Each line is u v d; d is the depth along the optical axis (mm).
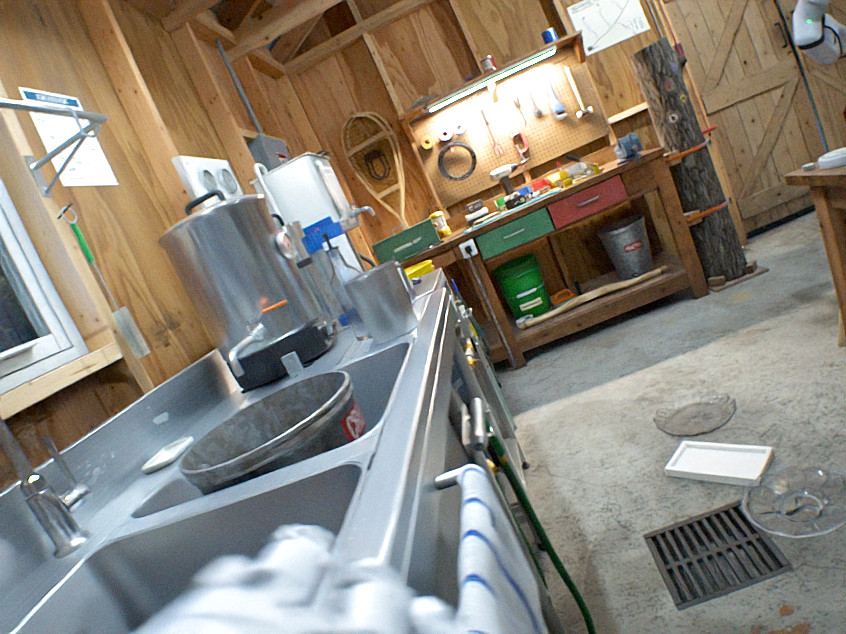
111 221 1284
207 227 1102
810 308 2121
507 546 504
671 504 1471
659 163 2658
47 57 1241
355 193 3586
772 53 3031
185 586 641
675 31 3081
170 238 1118
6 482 769
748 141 3201
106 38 1469
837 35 1298
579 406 2299
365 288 1028
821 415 1487
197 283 1138
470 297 3685
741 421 1666
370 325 1064
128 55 1490
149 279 1349
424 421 617
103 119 921
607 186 2705
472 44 3167
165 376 1262
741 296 2582
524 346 3007
